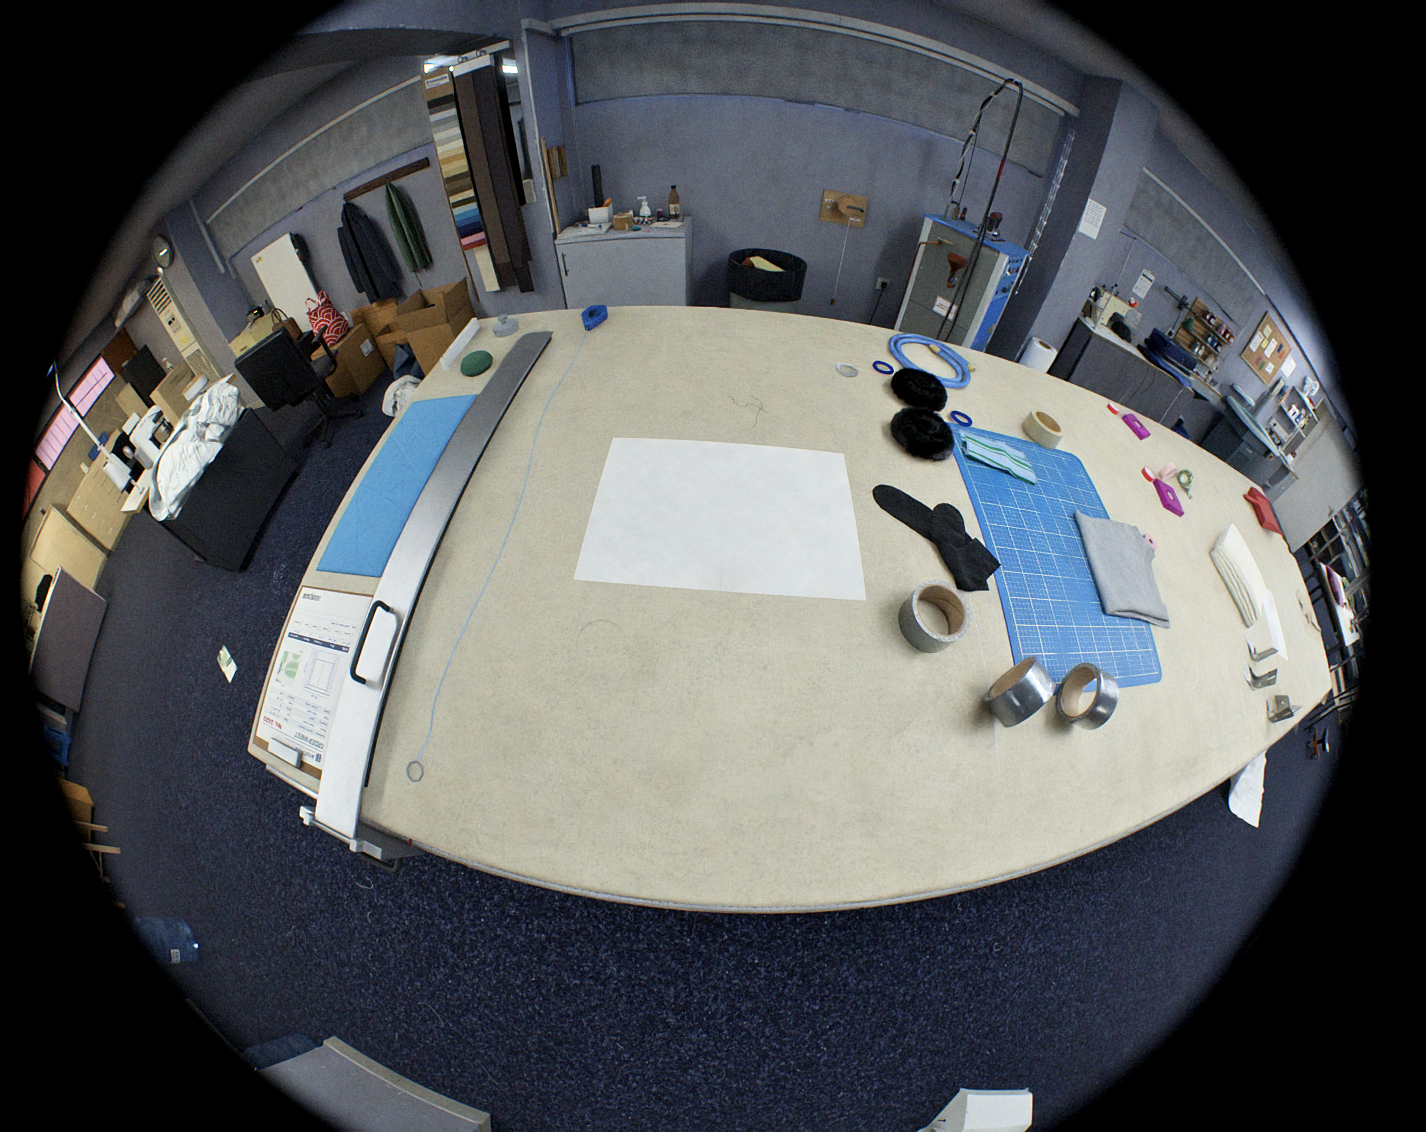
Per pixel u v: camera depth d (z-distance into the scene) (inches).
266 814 36.94
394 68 27.05
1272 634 18.25
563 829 16.41
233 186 31.82
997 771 17.11
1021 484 27.29
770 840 16.27
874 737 18.60
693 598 22.51
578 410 30.63
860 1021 28.31
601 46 34.97
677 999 31.58
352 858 36.85
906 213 63.93
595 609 22.17
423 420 30.95
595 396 31.50
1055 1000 22.82
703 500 25.87
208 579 59.13
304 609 21.50
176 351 72.96
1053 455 29.52
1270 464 57.48
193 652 49.28
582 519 25.20
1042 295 60.07
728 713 19.40
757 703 19.64
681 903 16.37
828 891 14.85
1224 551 22.17
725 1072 25.20
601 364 33.95
